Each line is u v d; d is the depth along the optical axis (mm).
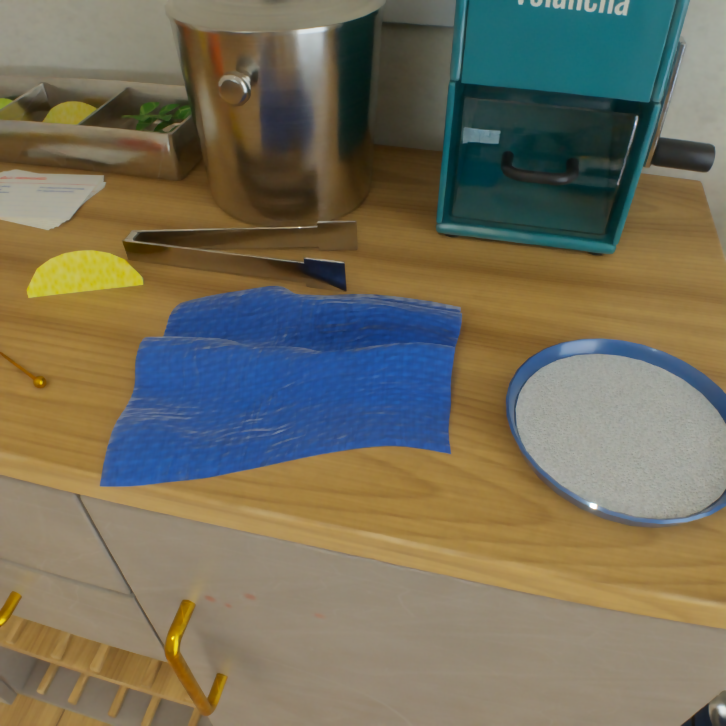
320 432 357
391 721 506
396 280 463
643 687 363
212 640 470
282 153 463
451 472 340
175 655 409
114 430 349
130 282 456
